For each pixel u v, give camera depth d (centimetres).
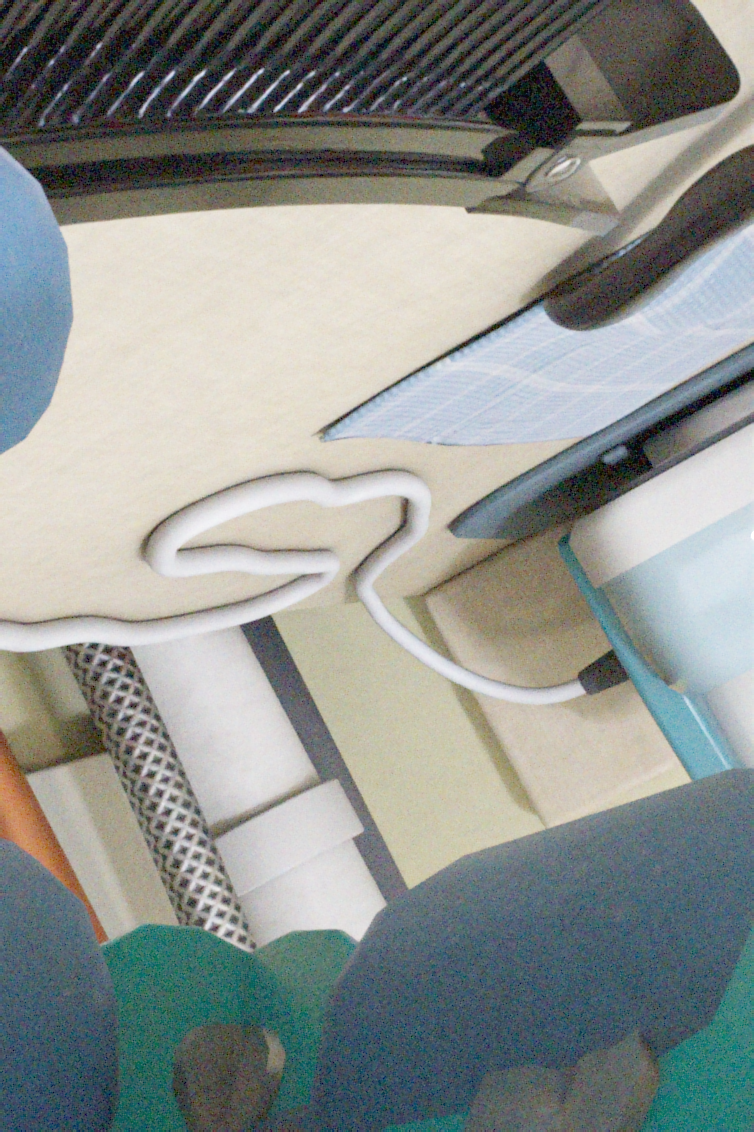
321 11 16.0
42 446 27.9
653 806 5.4
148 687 51.6
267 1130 5.8
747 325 49.6
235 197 16.8
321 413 35.1
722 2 24.0
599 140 20.3
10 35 14.5
